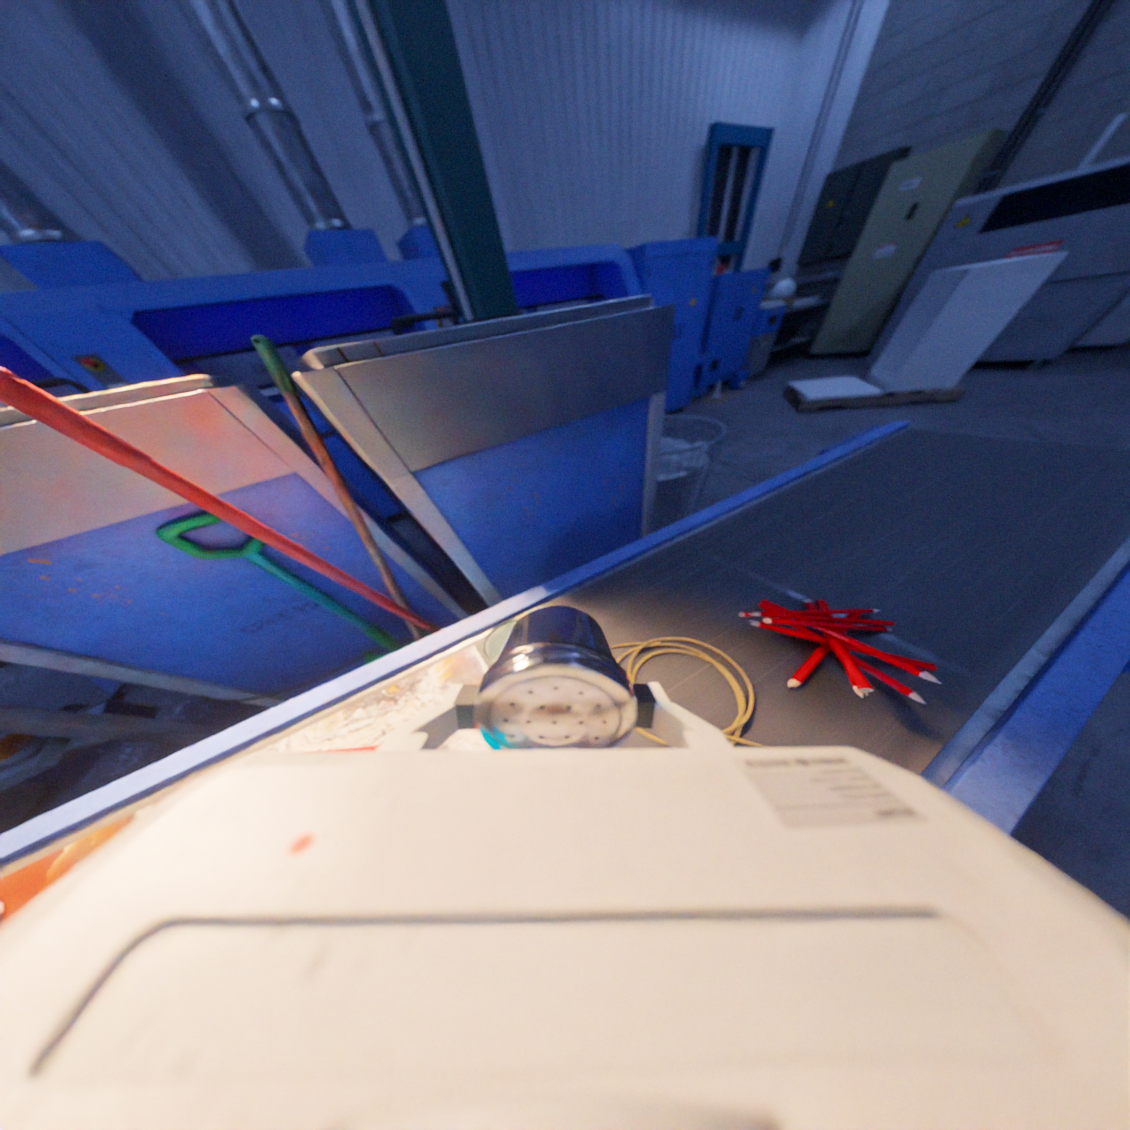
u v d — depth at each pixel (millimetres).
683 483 1183
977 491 530
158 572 562
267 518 602
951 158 3208
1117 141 2817
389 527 1319
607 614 433
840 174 3835
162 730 747
